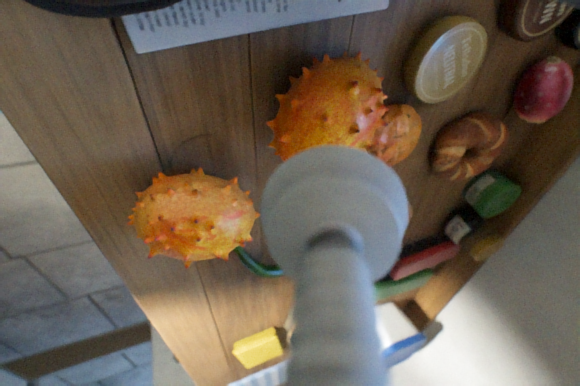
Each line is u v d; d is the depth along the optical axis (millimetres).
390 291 612
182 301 442
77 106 218
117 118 234
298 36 240
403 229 89
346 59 218
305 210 74
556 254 475
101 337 2029
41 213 1257
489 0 278
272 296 532
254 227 384
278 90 265
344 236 68
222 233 245
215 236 242
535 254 507
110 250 324
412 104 334
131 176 273
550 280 492
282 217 76
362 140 225
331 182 71
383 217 73
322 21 238
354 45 262
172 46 208
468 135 358
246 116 272
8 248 1316
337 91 207
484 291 625
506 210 518
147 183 283
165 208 229
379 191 78
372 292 57
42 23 181
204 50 223
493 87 362
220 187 255
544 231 485
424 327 821
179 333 505
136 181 278
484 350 658
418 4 257
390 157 336
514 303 564
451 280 682
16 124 213
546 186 449
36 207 1231
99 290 1709
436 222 561
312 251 66
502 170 512
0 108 204
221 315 514
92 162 251
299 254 78
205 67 231
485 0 277
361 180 77
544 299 508
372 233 74
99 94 218
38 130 220
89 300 1742
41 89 204
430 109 349
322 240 68
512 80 365
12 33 180
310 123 214
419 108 342
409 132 319
